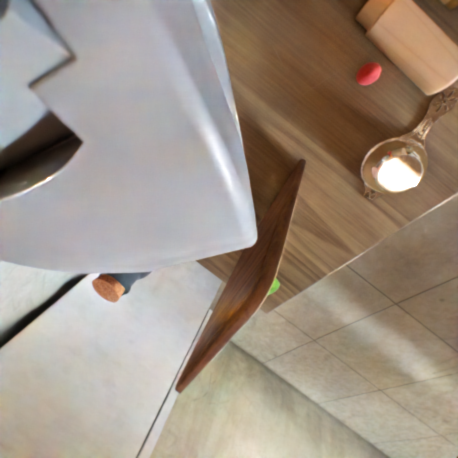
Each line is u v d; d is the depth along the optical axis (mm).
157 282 1223
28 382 763
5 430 676
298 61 291
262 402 1764
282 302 514
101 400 826
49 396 767
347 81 285
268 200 401
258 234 318
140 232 63
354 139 314
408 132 291
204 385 1628
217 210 57
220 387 1675
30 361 795
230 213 58
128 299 1090
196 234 68
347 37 266
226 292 289
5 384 734
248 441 1556
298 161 352
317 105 308
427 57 226
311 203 379
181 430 1408
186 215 57
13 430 685
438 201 318
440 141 285
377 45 244
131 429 819
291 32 280
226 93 90
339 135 317
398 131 294
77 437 743
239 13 287
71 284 1076
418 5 236
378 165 293
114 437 786
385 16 221
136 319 1053
